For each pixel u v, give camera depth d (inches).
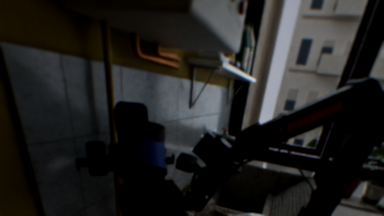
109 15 14.02
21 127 13.25
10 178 13.64
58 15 13.82
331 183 20.25
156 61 21.76
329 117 17.87
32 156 14.22
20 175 14.14
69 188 17.49
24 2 12.06
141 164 10.85
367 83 16.00
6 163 13.23
